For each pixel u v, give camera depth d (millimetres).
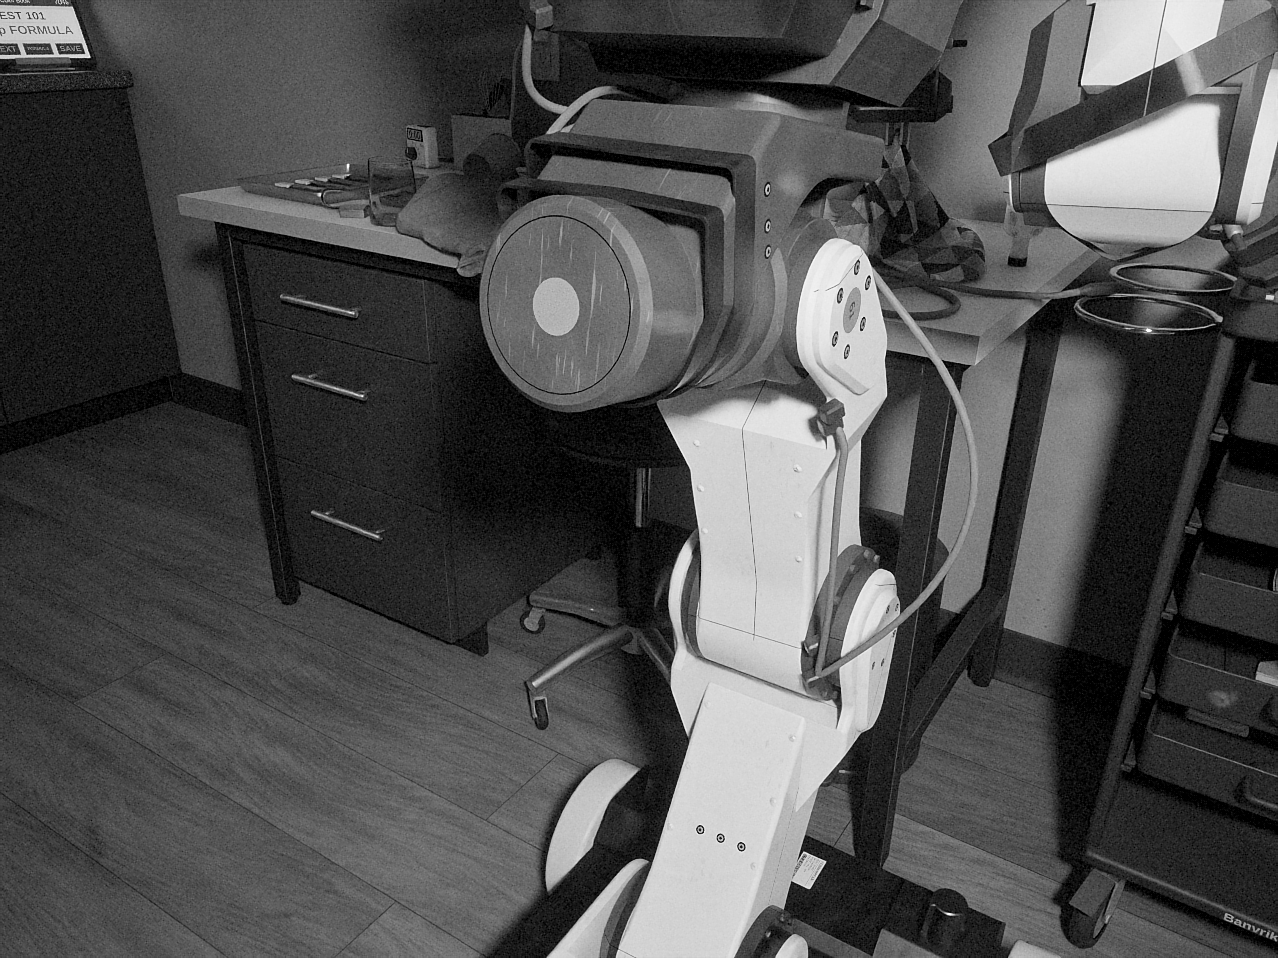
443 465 1679
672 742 1692
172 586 2117
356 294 1630
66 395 2728
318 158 2375
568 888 1197
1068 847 1498
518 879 1427
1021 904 1402
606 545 2288
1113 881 1298
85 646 1922
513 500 1862
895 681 1307
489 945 1329
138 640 1941
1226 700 1142
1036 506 1721
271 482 1937
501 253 548
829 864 1206
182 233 2762
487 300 560
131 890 1406
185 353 2958
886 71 615
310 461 1857
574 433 1508
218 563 2204
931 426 1157
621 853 1236
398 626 1993
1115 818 1347
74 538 2297
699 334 553
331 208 1590
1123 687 1746
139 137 2716
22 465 2643
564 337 538
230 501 2473
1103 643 1741
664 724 1734
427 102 2138
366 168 1882
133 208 2756
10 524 2354
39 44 2555
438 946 1327
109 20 2612
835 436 737
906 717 1339
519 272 545
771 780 928
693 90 634
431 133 1984
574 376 539
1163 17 499
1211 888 1245
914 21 595
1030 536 1745
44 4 2572
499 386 1747
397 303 1586
